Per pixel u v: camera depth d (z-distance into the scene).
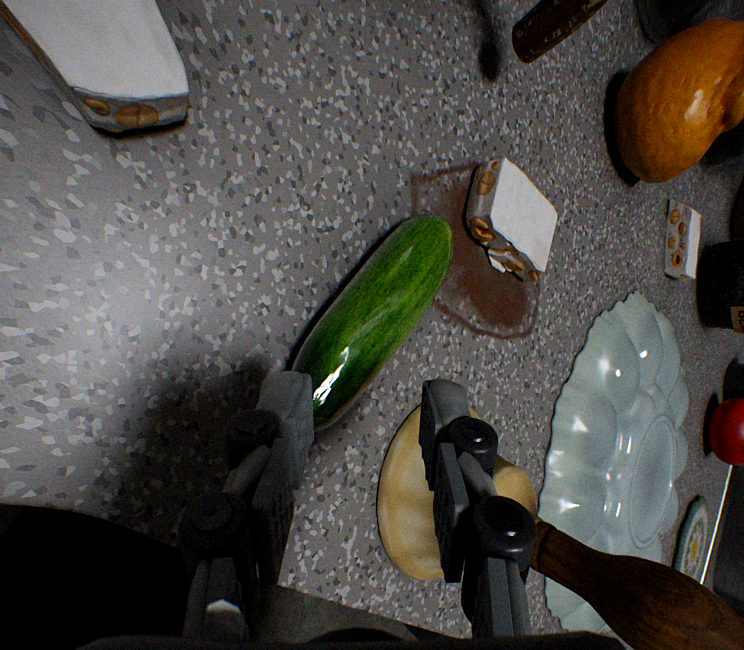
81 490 0.134
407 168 0.197
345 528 0.200
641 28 0.304
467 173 0.219
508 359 0.255
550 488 0.288
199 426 0.156
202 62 0.140
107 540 0.658
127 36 0.113
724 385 0.517
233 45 0.145
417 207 0.203
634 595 0.131
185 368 0.151
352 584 0.207
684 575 0.129
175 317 0.146
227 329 0.158
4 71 0.121
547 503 0.288
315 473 0.187
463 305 0.228
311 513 0.189
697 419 0.467
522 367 0.264
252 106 0.152
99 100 0.113
